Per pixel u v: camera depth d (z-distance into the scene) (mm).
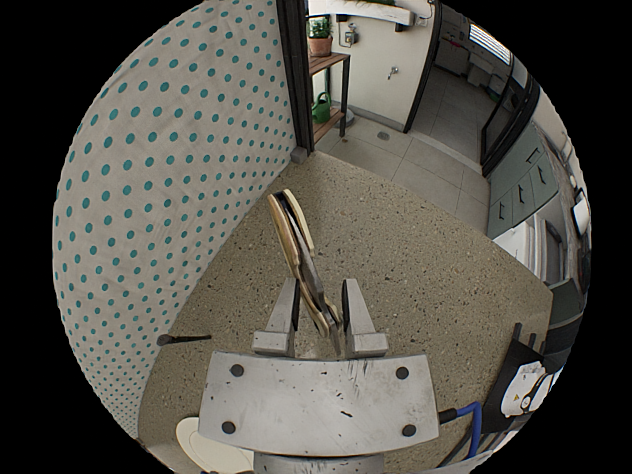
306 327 406
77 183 95
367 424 58
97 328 175
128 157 170
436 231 480
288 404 65
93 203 140
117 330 230
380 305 418
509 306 392
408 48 952
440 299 416
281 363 79
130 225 220
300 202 519
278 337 97
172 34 85
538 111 556
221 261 464
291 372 76
